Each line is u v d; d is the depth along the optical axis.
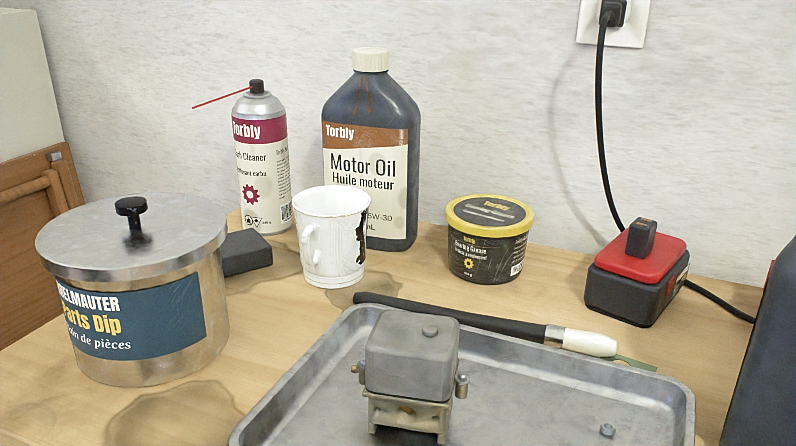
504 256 0.692
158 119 0.991
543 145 0.765
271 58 0.867
